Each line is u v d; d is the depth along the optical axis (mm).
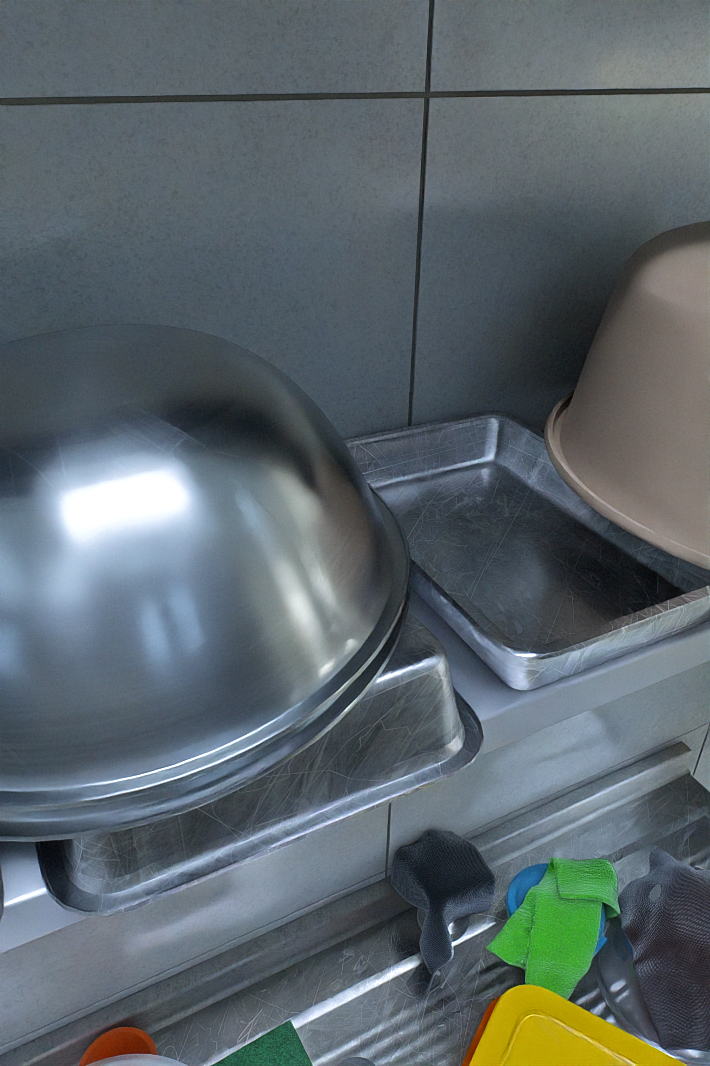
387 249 625
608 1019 952
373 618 403
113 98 493
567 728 1094
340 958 1004
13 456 327
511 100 613
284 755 357
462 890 965
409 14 548
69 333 434
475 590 565
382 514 490
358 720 398
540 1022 839
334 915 1010
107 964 880
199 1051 910
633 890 971
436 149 604
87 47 472
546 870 1016
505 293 698
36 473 322
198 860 377
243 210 560
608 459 583
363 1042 927
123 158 509
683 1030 883
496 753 1041
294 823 397
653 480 546
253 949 971
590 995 976
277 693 353
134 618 319
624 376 568
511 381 749
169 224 541
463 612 477
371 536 416
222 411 361
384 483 695
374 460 684
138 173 517
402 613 433
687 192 739
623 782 1199
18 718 319
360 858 1011
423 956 966
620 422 570
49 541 315
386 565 430
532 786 1124
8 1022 850
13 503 318
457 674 495
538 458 687
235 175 546
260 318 604
